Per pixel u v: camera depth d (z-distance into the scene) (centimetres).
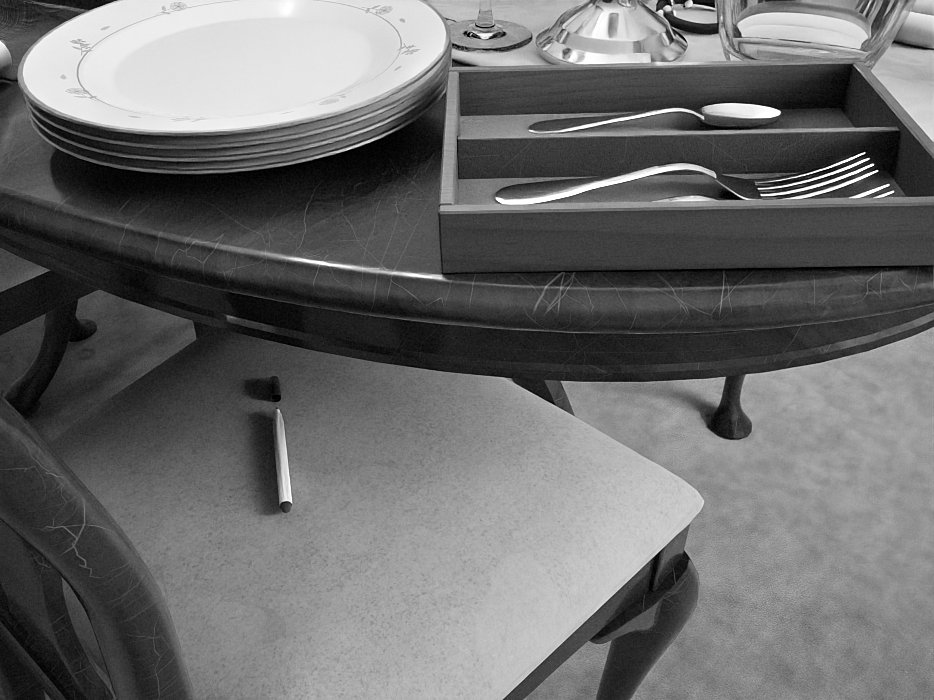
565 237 40.1
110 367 152.7
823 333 48.6
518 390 76.5
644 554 65.1
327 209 46.5
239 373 76.7
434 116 55.4
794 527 122.7
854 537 121.1
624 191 45.9
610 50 59.0
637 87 52.2
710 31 65.0
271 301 50.4
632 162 46.6
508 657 57.8
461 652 56.9
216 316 52.8
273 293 42.7
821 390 144.8
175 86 52.8
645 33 59.4
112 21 59.1
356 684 54.5
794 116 52.2
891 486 128.3
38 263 58.9
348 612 57.7
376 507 64.3
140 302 55.2
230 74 54.1
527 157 46.5
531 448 68.9
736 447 135.0
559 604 60.6
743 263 40.9
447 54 54.0
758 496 127.2
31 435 26.0
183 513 64.5
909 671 105.4
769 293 40.4
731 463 132.4
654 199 45.2
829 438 136.1
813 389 145.0
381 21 59.0
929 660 106.5
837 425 138.3
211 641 57.0
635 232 39.9
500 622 58.6
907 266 41.4
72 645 51.6
